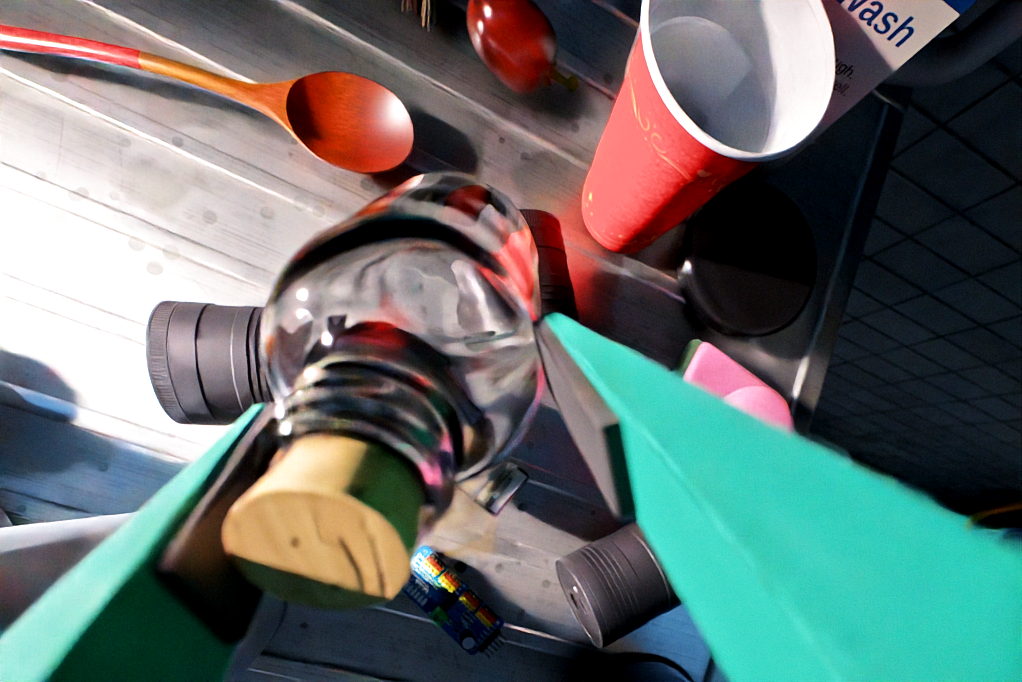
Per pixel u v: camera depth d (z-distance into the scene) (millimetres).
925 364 747
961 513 1450
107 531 136
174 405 188
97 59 201
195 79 207
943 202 468
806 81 189
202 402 189
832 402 988
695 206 222
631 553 238
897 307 639
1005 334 622
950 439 977
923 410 894
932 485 1287
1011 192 436
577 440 53
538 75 241
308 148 222
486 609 255
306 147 222
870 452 1197
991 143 401
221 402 191
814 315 318
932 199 469
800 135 182
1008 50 338
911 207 485
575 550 255
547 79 248
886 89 322
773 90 201
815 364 315
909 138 419
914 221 500
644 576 234
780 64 195
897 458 1177
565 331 55
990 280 543
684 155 183
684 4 188
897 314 653
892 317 662
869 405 946
